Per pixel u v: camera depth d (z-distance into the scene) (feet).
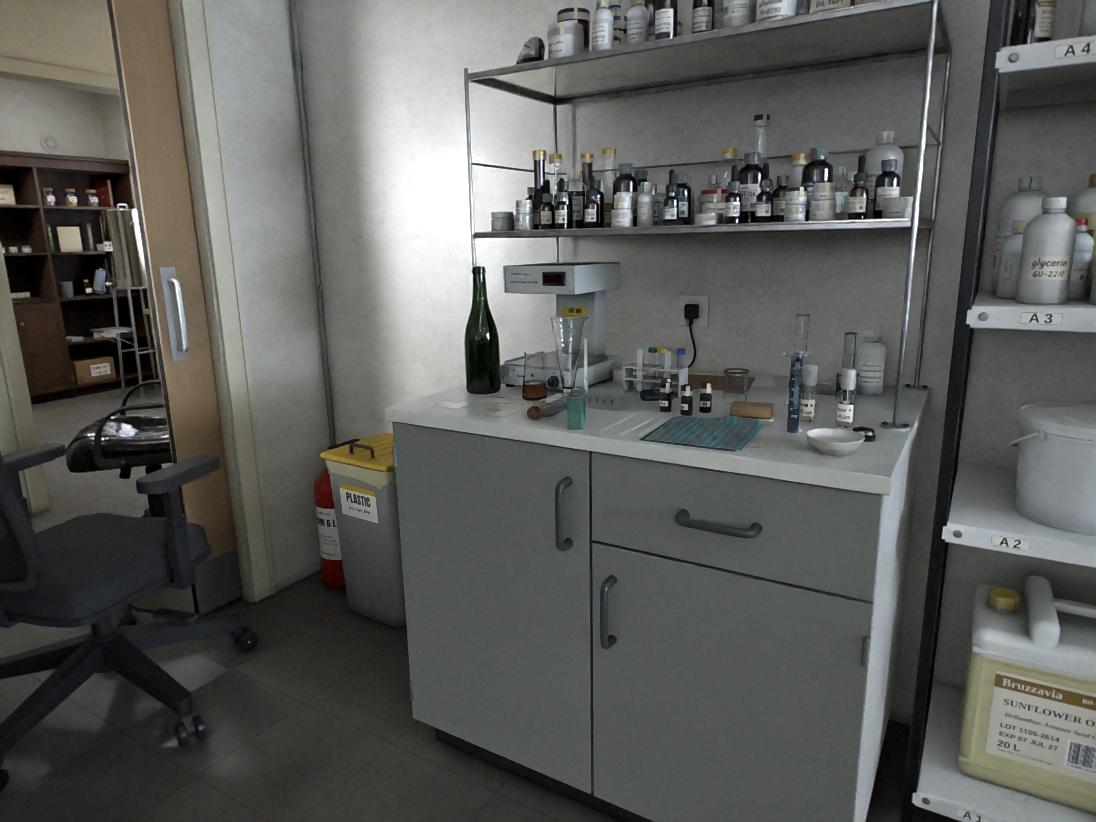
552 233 5.377
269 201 8.191
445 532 5.236
